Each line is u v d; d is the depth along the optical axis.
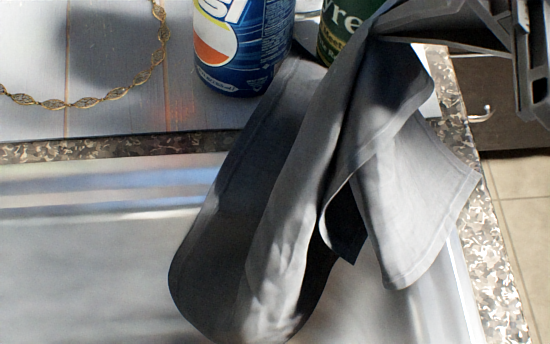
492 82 1.383
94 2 0.599
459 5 0.381
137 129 0.541
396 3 0.425
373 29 0.435
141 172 0.520
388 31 0.435
